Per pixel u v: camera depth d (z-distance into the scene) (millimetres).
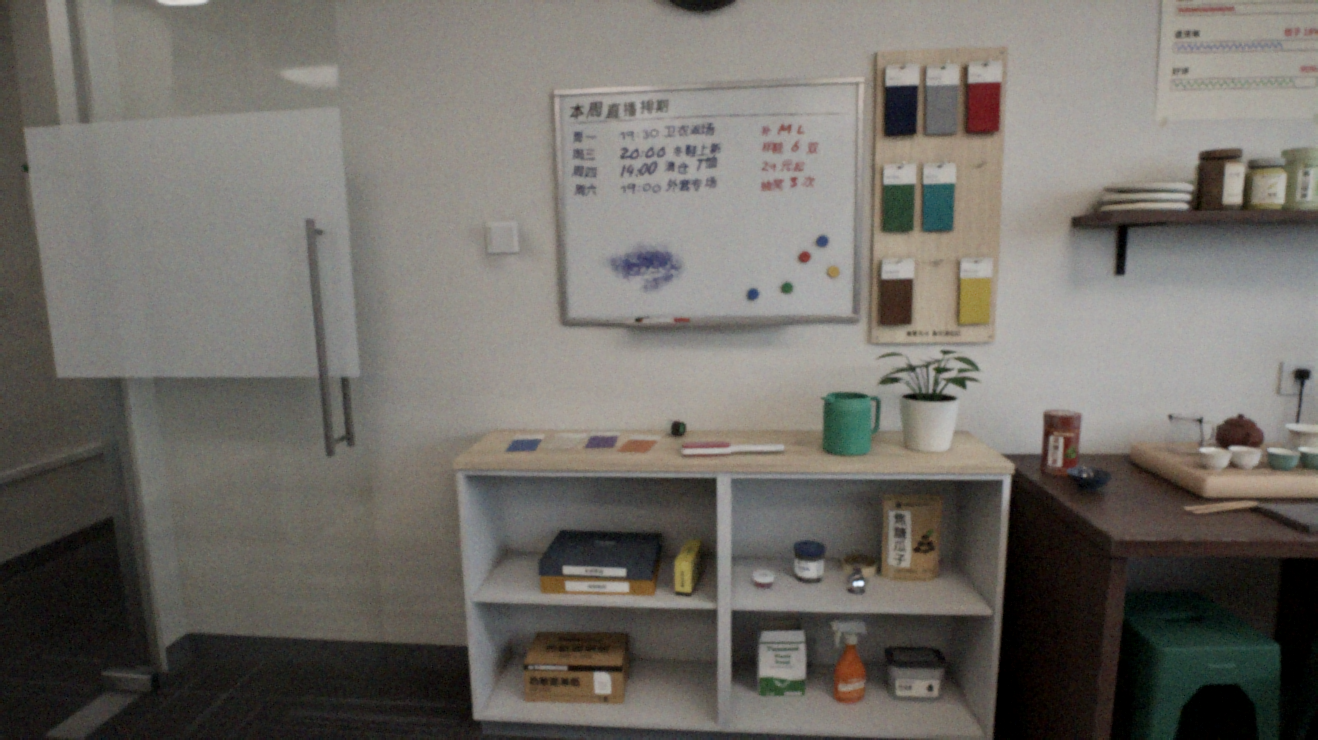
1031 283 1857
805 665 1890
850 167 1847
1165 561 1931
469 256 1998
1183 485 1586
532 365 2027
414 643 2203
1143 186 1627
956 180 1822
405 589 2177
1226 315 1818
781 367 1957
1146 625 1472
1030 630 1747
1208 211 1603
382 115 1961
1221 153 1618
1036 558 1715
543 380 2031
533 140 1931
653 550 1877
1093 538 1405
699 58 1855
